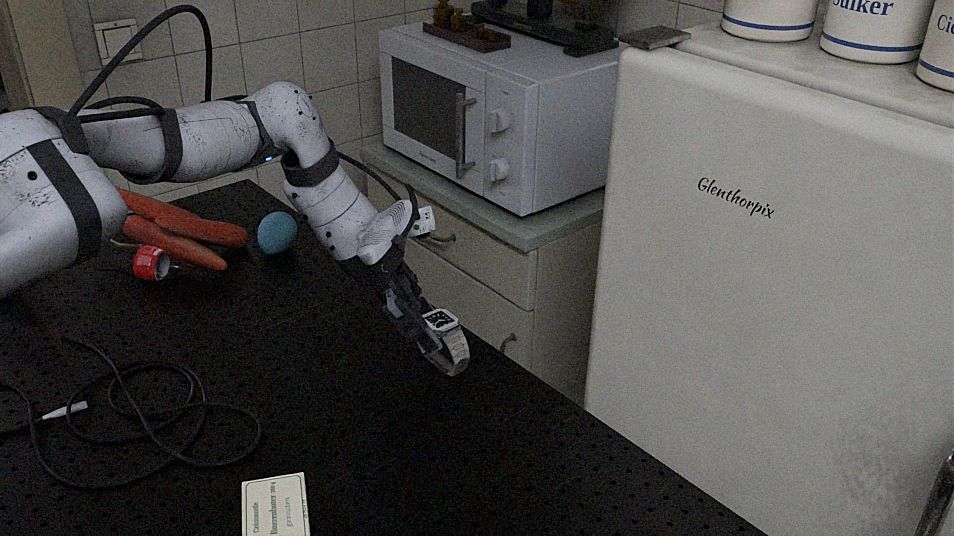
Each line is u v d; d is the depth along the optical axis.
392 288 0.965
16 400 0.998
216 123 0.761
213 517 0.846
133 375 1.042
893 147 0.774
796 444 0.975
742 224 0.934
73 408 0.976
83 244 0.593
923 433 0.844
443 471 0.905
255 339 1.111
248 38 1.856
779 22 0.979
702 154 0.946
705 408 1.072
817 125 0.826
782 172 0.873
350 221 0.923
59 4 1.573
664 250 1.039
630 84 0.995
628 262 1.095
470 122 1.591
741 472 1.059
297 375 1.046
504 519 0.848
